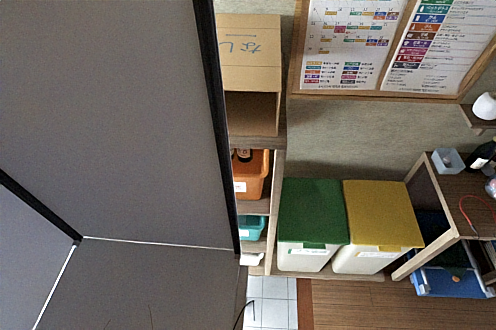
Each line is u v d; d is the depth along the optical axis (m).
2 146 0.612
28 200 0.773
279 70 0.689
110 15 0.361
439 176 1.301
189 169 0.622
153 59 0.408
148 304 0.882
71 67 0.431
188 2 0.341
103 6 0.353
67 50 0.407
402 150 1.406
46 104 0.498
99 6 0.353
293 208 1.343
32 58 0.423
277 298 1.626
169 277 0.933
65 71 0.438
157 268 0.952
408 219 1.302
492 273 1.569
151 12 0.354
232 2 0.893
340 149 1.425
